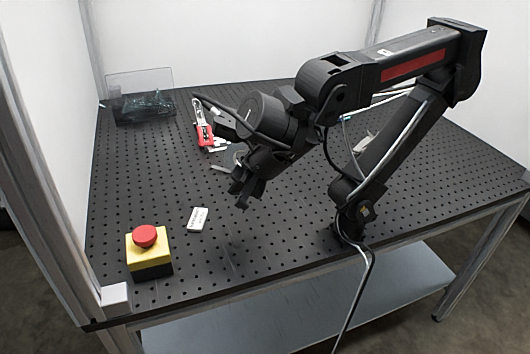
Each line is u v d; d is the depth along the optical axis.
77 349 1.102
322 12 1.267
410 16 1.192
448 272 1.201
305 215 0.682
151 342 0.933
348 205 0.524
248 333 0.979
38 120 0.436
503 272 1.490
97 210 0.654
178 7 1.064
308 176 0.792
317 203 0.710
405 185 0.782
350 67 0.377
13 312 1.185
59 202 0.355
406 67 0.420
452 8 1.012
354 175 0.538
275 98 0.392
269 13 1.192
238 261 0.569
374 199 0.557
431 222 0.677
